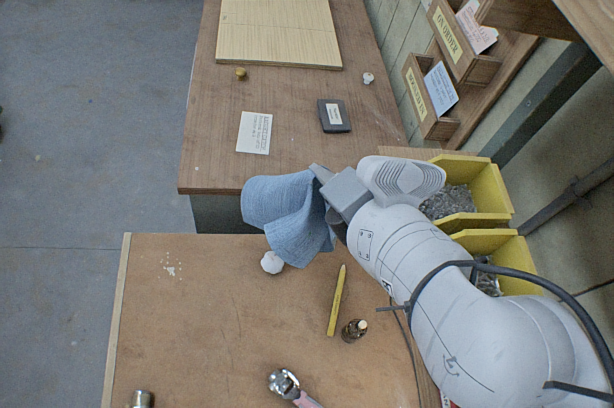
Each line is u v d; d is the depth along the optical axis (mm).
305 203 544
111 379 664
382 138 939
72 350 1454
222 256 827
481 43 628
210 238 845
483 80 632
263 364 723
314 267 845
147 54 2418
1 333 1439
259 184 595
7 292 1526
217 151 847
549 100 444
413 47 975
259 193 594
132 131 2072
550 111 463
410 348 772
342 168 871
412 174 320
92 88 2201
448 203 548
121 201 1841
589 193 450
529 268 441
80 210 1782
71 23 2499
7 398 1327
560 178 498
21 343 1433
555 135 507
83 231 1729
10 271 1574
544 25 360
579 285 462
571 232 478
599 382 190
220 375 700
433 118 731
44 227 1707
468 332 194
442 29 681
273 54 1021
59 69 2250
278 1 1170
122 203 1836
